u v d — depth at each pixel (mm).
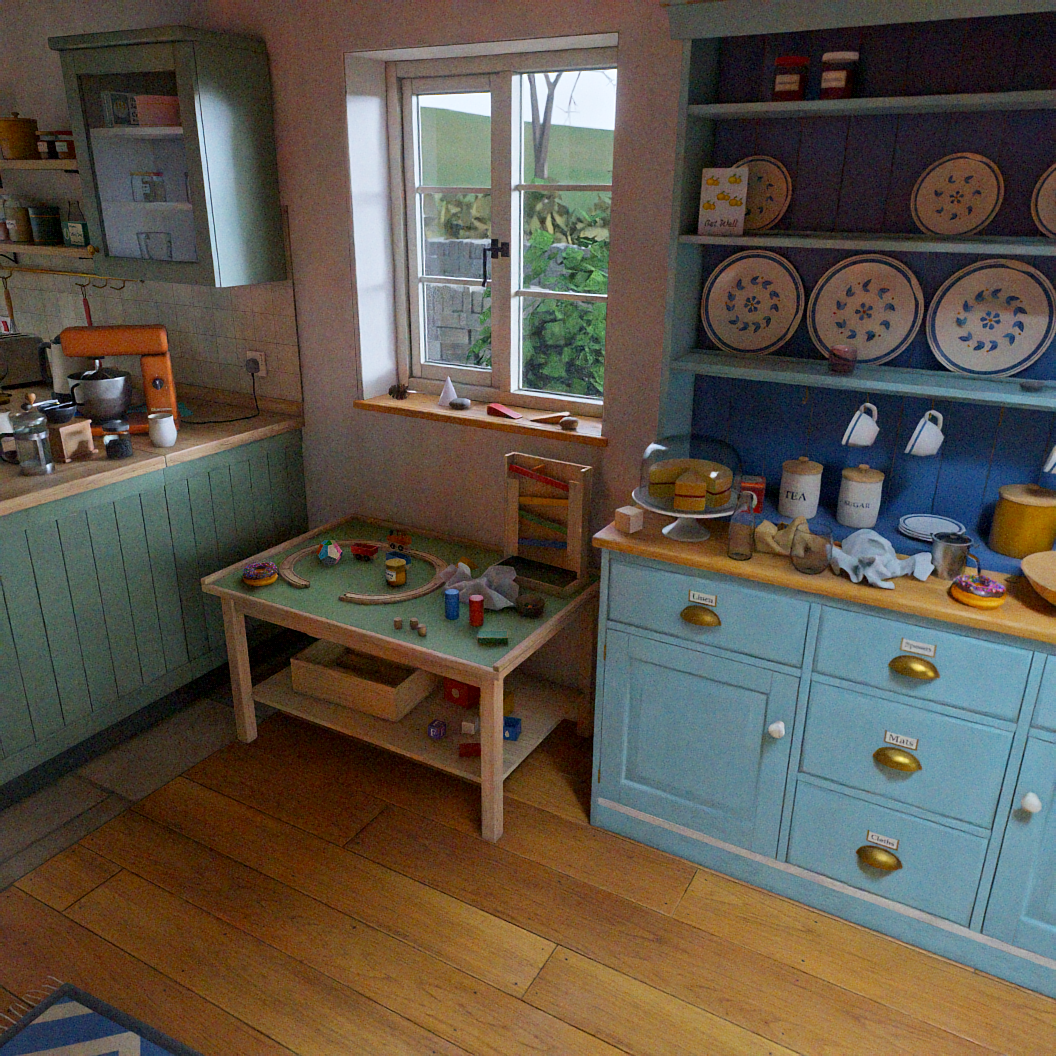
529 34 2401
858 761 2071
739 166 2218
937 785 1995
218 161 2730
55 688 2584
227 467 2987
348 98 2753
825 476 2358
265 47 2806
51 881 2318
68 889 2292
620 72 2314
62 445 2629
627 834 2483
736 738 2216
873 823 2101
